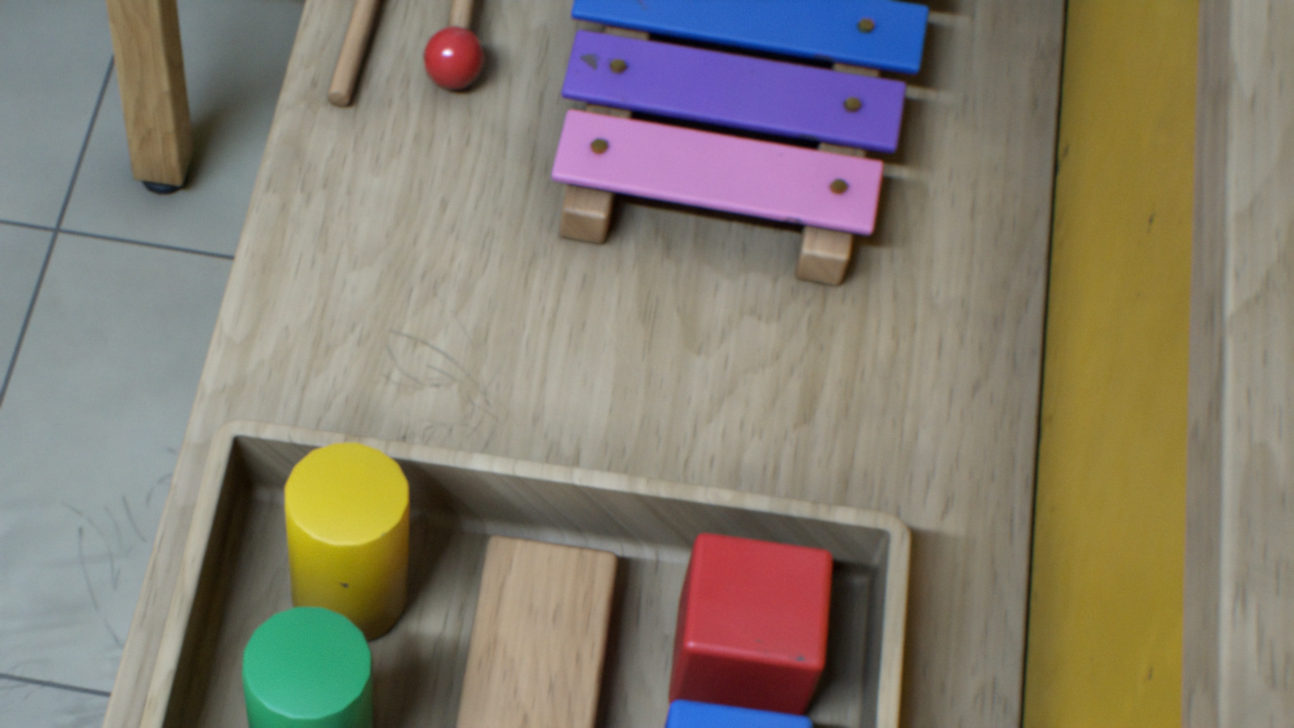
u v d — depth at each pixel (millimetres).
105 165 1454
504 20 775
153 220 1431
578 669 622
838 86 729
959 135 747
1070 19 763
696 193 708
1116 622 549
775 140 747
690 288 717
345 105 754
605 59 736
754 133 748
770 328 709
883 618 618
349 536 597
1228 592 431
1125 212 622
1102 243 645
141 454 1342
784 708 624
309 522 600
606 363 703
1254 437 448
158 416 1356
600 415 693
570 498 648
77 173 1451
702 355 704
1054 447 661
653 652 647
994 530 670
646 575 659
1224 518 440
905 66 734
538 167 742
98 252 1419
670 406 694
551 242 727
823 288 716
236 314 714
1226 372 457
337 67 755
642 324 710
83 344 1383
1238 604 429
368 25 764
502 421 692
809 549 617
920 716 640
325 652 580
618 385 698
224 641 650
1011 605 658
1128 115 641
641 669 644
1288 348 459
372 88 760
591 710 616
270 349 707
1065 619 606
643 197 735
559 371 701
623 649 647
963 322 709
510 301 715
